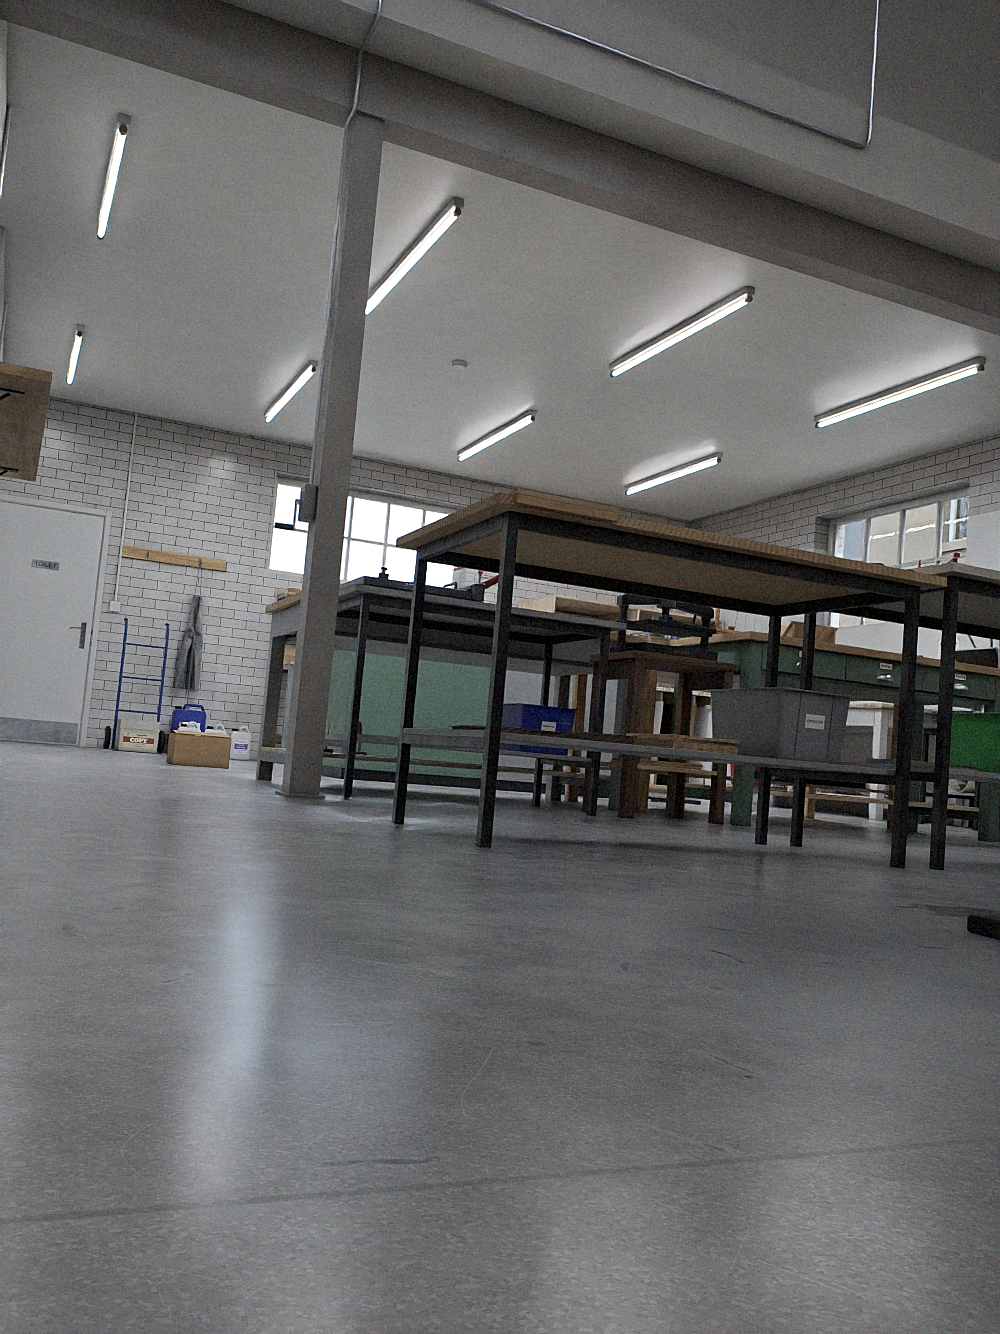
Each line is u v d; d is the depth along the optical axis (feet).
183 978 3.207
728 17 17.962
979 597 11.915
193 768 21.412
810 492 34.235
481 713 24.087
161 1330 1.321
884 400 25.529
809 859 10.565
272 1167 1.852
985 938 5.714
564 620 15.547
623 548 9.415
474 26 14.448
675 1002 3.461
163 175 18.411
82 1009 2.764
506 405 28.879
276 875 5.804
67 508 31.607
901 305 20.933
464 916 4.912
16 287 23.763
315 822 9.858
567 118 15.794
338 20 14.083
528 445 32.378
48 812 8.498
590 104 15.412
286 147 17.211
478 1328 1.389
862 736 31.015
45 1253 1.487
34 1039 2.471
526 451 33.026
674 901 6.171
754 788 17.545
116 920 4.063
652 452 32.007
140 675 32.280
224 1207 1.680
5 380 7.751
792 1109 2.434
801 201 17.501
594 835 11.405
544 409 28.940
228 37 13.921
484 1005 3.192
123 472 32.302
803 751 10.692
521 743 10.233
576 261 20.262
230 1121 2.055
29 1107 2.038
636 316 22.493
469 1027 2.919
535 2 14.831
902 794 10.491
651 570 11.069
